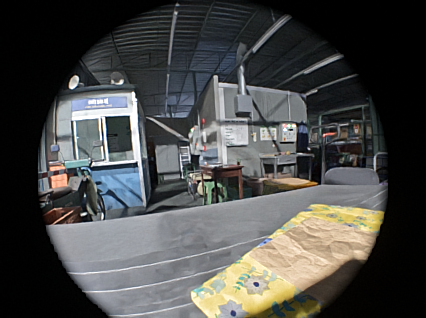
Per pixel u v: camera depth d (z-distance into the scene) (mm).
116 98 2760
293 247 247
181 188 4572
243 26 3956
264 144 3600
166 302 161
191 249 271
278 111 3633
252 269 208
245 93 3117
